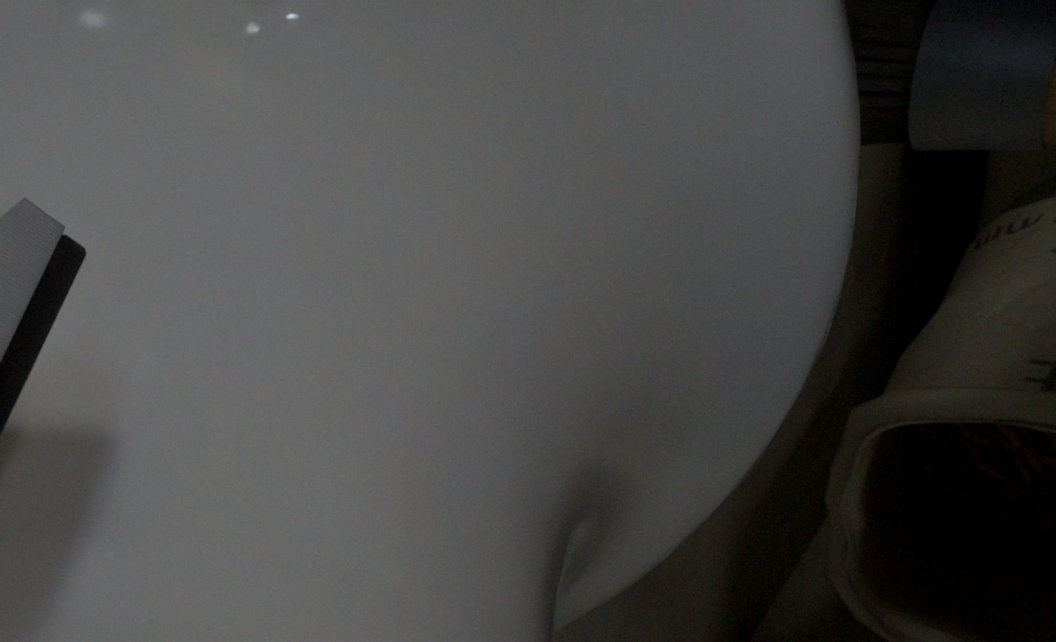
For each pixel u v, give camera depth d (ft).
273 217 0.417
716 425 0.558
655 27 0.451
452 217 0.440
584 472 0.496
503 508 0.430
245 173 0.419
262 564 0.355
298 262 0.415
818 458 3.833
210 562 0.350
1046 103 1.367
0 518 0.355
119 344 0.392
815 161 0.495
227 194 0.416
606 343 0.486
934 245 4.096
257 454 0.380
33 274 0.314
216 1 0.423
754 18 0.460
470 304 0.440
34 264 0.316
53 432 0.375
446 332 0.432
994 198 3.589
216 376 0.391
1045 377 2.856
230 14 0.424
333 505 0.379
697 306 0.509
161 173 0.416
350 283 0.419
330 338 0.409
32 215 0.327
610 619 3.027
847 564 3.178
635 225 0.477
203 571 0.347
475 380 0.435
